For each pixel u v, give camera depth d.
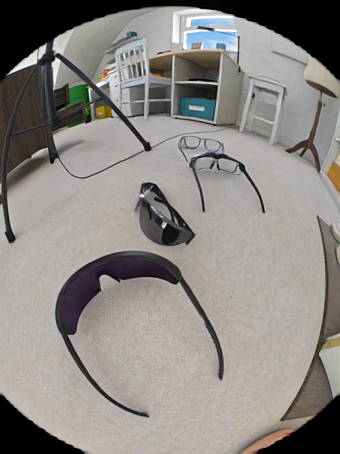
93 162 0.389
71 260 0.179
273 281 0.166
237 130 0.938
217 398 0.079
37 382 0.054
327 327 0.096
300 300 0.142
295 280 0.163
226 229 0.222
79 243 0.198
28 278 0.151
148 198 0.263
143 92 1.110
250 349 0.114
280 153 0.660
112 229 0.216
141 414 0.063
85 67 1.002
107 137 0.613
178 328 0.136
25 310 0.119
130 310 0.146
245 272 0.176
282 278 0.168
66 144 0.676
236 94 0.837
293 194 0.322
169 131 0.641
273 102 0.745
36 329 0.107
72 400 0.058
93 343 0.117
